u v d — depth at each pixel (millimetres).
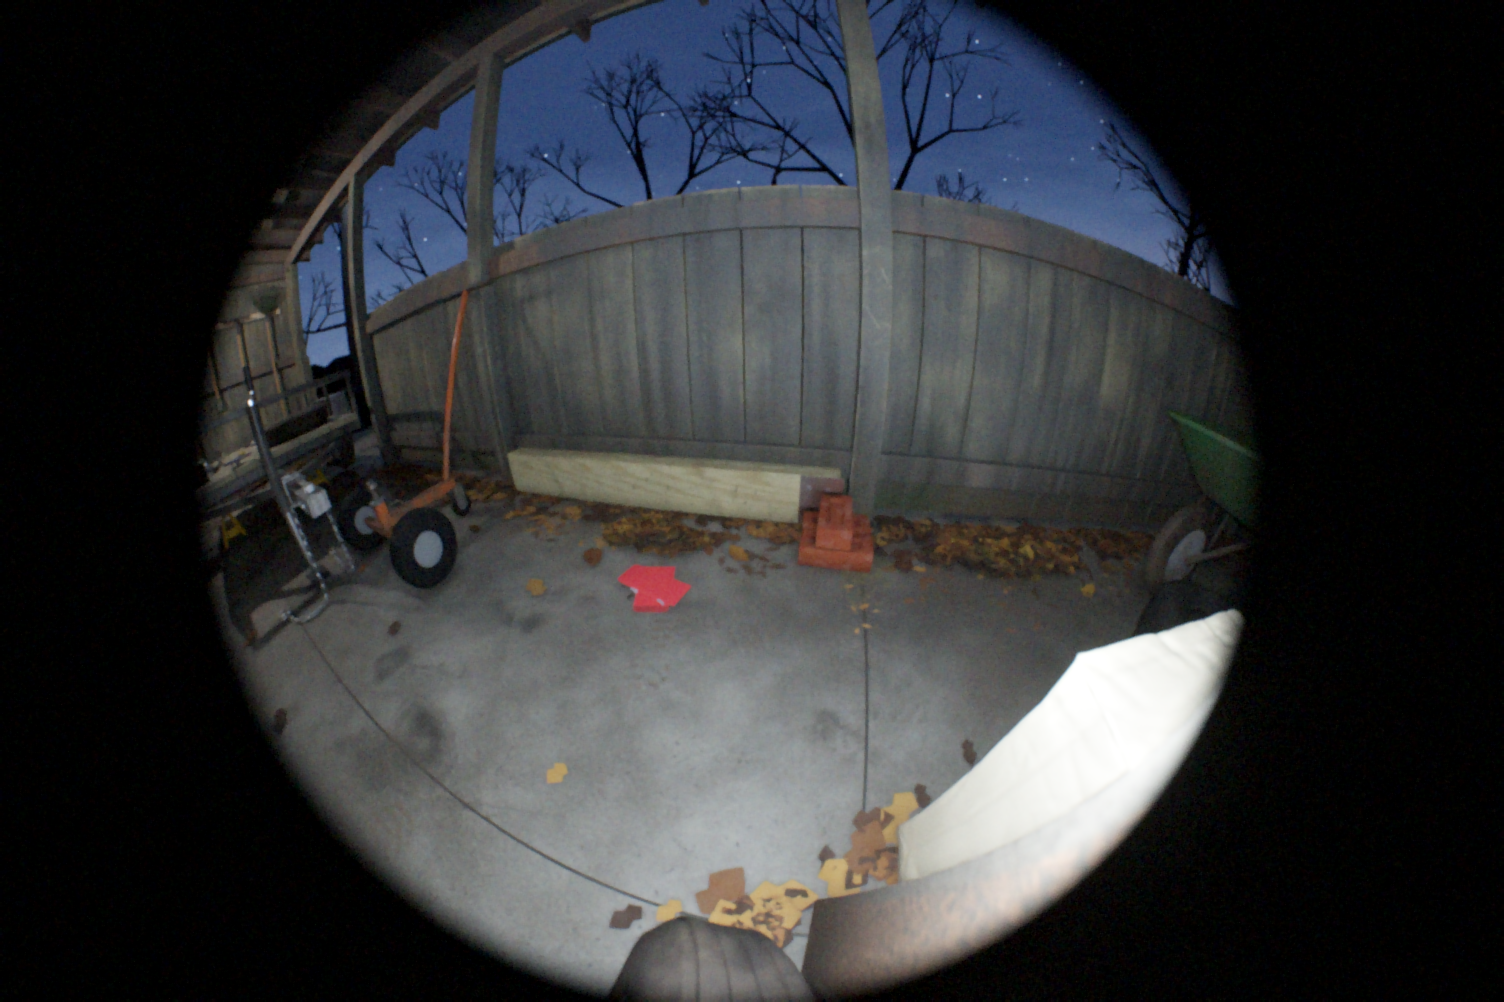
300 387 956
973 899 61
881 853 328
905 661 690
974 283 876
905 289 951
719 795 459
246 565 729
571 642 770
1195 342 592
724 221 960
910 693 612
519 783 432
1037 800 141
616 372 1296
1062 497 1045
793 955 198
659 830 395
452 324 1385
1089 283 725
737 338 1147
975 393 1016
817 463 1217
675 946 105
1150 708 103
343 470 1886
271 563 800
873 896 143
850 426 1175
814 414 1190
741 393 1221
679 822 410
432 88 749
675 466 1253
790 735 564
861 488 1159
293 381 2031
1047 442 993
